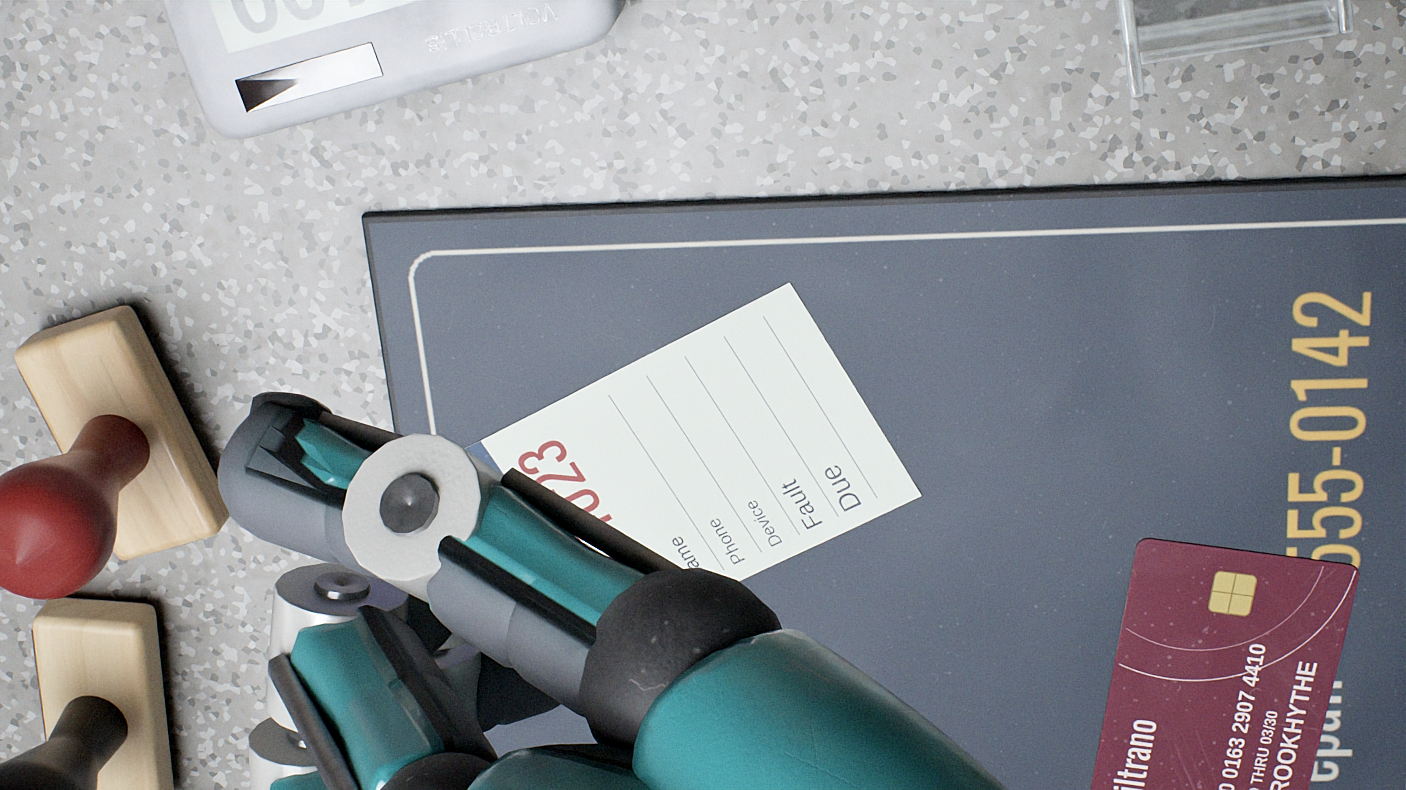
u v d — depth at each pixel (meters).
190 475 0.547
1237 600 0.541
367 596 0.171
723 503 0.547
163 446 0.543
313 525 0.161
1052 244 0.510
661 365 0.533
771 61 0.503
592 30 0.484
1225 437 0.524
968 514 0.540
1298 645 0.544
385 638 0.164
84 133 0.530
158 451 0.544
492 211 0.523
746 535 0.550
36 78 0.525
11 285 0.549
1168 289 0.511
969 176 0.508
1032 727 0.563
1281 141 0.497
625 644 0.147
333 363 0.547
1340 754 0.556
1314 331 0.511
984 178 0.508
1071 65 0.495
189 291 0.544
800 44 0.500
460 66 0.491
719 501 0.547
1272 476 0.527
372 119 0.520
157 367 0.545
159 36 0.517
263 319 0.545
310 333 0.545
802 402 0.533
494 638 0.153
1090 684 0.556
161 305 0.546
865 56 0.500
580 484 0.549
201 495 0.549
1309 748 0.555
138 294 0.546
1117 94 0.497
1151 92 0.496
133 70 0.522
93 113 0.527
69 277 0.546
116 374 0.536
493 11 0.485
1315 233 0.501
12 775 0.532
